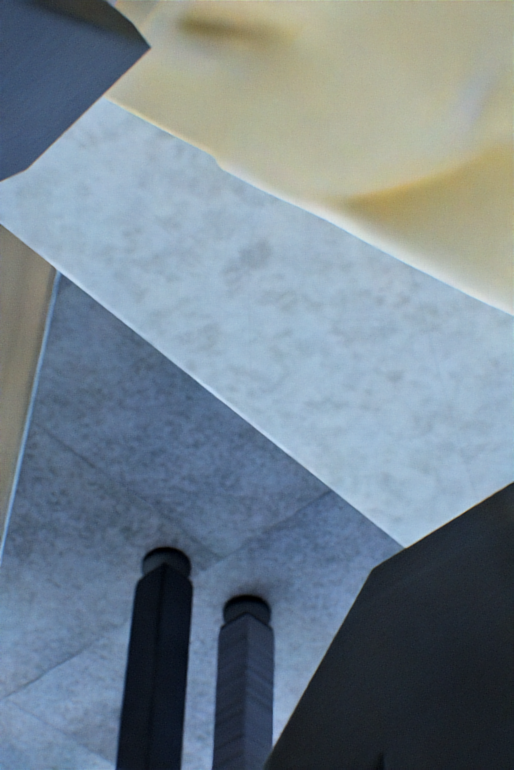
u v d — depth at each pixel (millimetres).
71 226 222
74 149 213
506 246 196
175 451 1257
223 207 219
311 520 1308
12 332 359
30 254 344
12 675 1458
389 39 176
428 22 174
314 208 193
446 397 242
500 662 58
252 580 1361
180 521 1312
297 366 239
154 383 1208
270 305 231
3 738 1525
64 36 59
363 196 193
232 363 239
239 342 236
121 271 227
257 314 232
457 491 256
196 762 1546
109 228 222
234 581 1362
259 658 1324
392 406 244
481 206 193
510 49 177
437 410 244
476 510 73
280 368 239
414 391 242
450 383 240
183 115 183
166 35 176
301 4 174
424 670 62
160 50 177
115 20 66
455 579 68
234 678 1302
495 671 57
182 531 1321
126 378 1205
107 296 230
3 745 1533
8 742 1530
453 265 198
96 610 1392
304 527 1314
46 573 1360
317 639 1414
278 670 1445
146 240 223
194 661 1439
